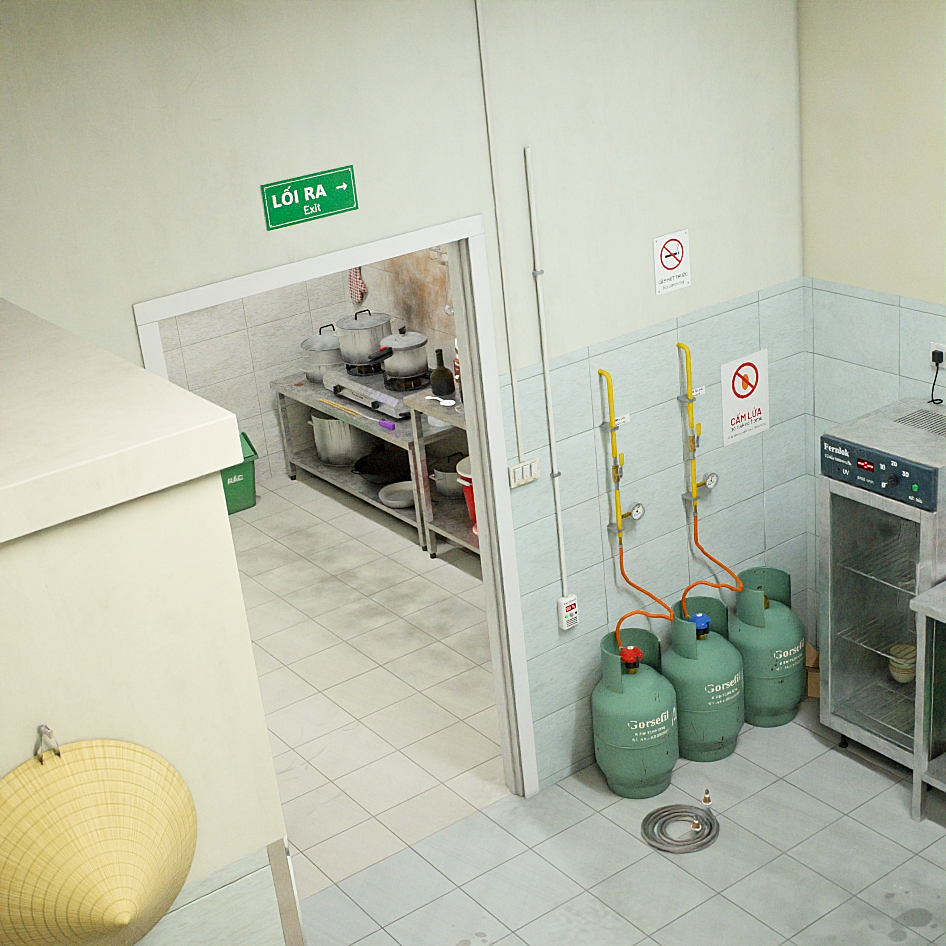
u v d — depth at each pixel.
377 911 4.755
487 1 4.276
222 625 2.323
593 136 4.638
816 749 5.343
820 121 5.084
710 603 5.309
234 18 3.835
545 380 4.775
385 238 4.285
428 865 4.953
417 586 6.917
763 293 5.281
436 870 4.923
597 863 4.868
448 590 6.844
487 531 4.877
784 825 4.950
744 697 5.462
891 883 4.614
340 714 5.918
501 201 4.496
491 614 5.017
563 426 4.887
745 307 5.246
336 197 4.152
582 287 4.776
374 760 5.581
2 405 2.364
